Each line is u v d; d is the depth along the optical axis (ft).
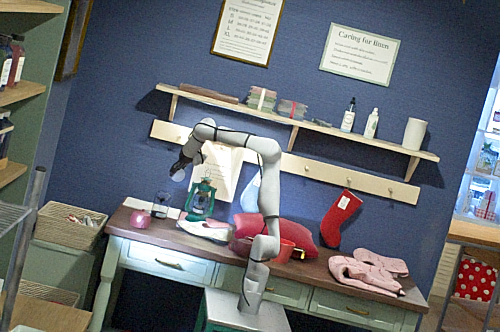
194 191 16.590
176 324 17.530
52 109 15.773
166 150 17.094
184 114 17.005
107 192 17.202
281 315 14.212
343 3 16.730
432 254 17.331
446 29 16.783
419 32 16.792
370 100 16.958
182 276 15.046
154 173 17.152
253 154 17.008
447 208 17.215
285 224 16.032
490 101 27.982
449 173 17.129
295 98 16.958
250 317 13.732
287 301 15.094
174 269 15.034
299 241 15.710
